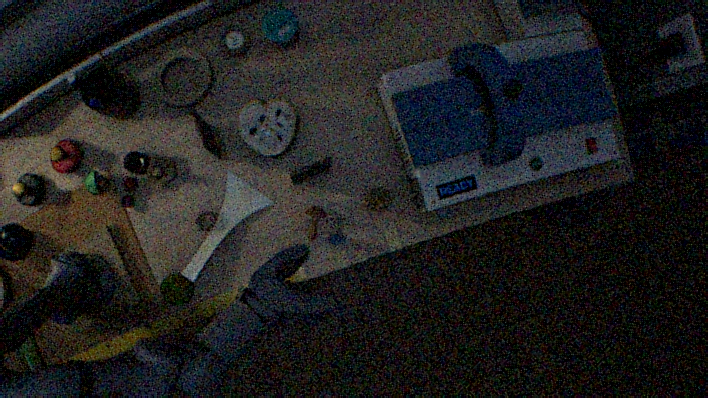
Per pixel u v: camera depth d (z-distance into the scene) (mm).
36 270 809
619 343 1690
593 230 1532
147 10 597
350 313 1713
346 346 1760
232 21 637
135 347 529
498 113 523
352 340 1751
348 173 729
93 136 715
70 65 653
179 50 638
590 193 1316
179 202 758
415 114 614
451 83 584
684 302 1600
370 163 721
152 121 705
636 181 1442
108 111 632
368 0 613
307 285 1682
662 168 1408
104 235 768
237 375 1823
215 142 713
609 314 1649
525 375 1767
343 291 1684
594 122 599
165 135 715
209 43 652
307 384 1824
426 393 1815
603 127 600
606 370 1737
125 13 570
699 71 456
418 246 1608
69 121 704
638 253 1547
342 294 1688
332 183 737
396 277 1654
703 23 399
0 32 539
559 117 589
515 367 1756
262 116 661
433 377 1789
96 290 769
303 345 1767
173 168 724
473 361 1757
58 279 654
